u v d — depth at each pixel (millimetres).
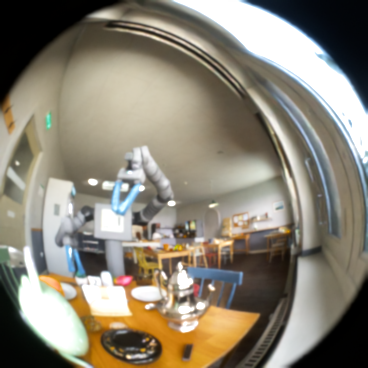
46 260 887
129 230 893
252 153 2608
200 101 1409
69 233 405
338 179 116
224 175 3818
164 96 1307
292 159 533
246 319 212
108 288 303
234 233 5020
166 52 616
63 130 1277
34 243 639
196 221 6290
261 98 679
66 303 72
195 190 5091
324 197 285
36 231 798
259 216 4289
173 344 137
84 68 425
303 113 212
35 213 824
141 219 936
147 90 1167
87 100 984
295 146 507
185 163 3110
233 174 3748
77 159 2296
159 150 2542
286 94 252
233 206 5309
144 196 5587
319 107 79
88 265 2412
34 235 698
